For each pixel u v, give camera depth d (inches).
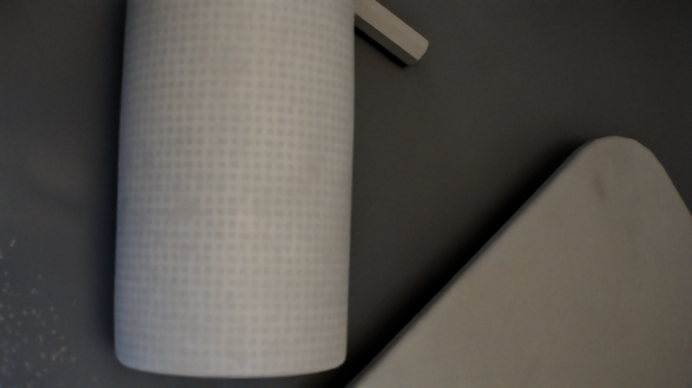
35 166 6.90
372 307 8.15
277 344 5.87
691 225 9.02
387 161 8.27
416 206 8.39
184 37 5.92
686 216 8.99
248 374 5.80
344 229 6.40
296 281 5.95
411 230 8.36
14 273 6.79
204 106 5.86
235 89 5.86
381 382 7.36
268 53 5.92
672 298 8.86
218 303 5.78
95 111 7.12
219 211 5.82
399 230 8.30
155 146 5.98
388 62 8.32
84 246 7.04
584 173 8.40
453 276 7.91
